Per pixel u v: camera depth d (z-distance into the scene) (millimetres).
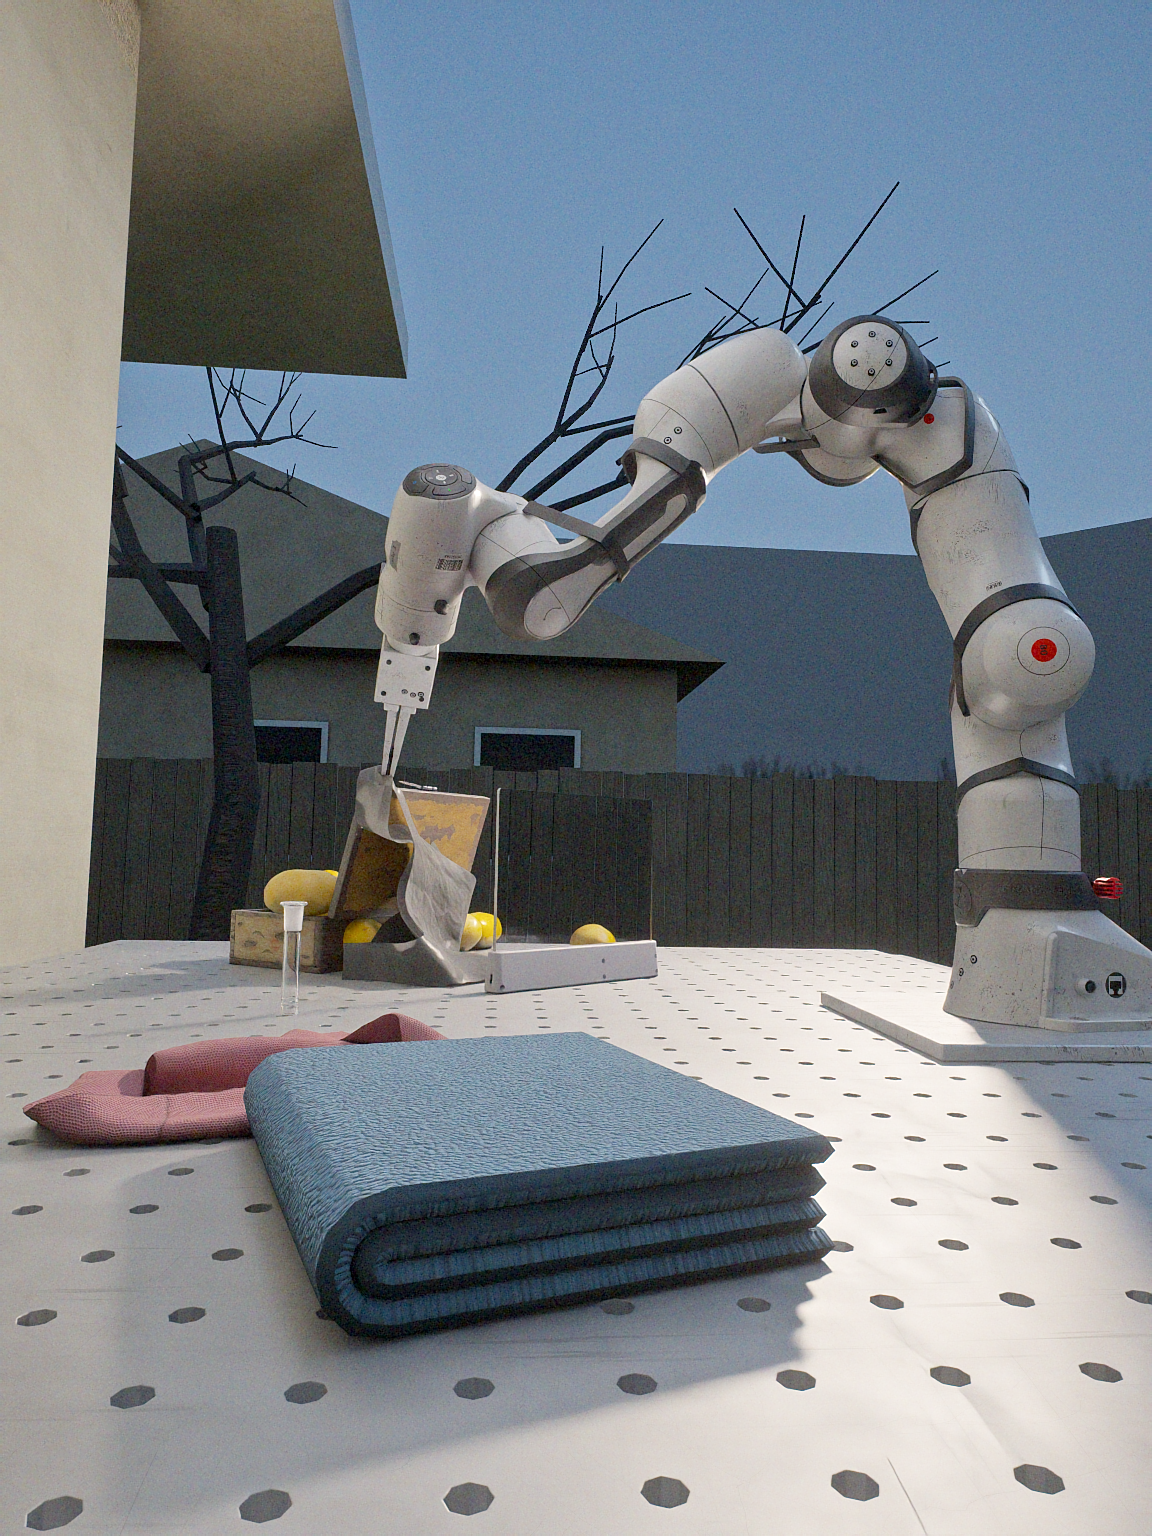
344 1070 496
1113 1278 384
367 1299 323
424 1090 459
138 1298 350
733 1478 256
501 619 980
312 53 1860
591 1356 317
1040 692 861
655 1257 367
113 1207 437
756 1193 382
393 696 1111
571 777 6515
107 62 1631
